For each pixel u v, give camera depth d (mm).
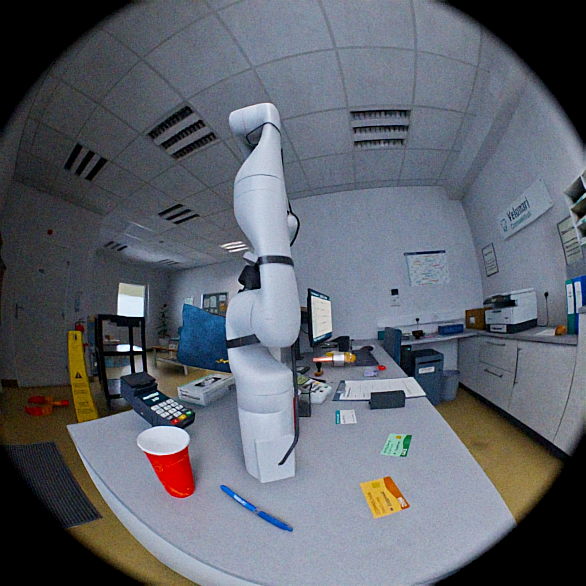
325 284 2469
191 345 445
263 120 314
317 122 1413
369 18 309
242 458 301
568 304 317
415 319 2020
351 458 286
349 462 274
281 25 462
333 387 731
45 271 1347
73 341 765
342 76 894
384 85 903
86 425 245
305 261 2586
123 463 189
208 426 422
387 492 171
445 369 1855
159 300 6015
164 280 6292
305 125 1454
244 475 248
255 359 307
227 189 2406
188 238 3831
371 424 407
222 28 425
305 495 199
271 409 262
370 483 203
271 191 295
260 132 343
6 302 648
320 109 1259
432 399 1519
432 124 1162
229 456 304
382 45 526
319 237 2569
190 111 1143
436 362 1574
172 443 223
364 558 58
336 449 325
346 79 920
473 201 1677
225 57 690
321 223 2584
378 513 133
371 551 67
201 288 5823
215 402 591
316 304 1204
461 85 579
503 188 1038
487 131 781
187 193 2352
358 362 1031
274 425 259
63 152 829
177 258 5016
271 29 493
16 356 694
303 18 398
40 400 716
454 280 1957
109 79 453
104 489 133
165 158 1625
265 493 204
